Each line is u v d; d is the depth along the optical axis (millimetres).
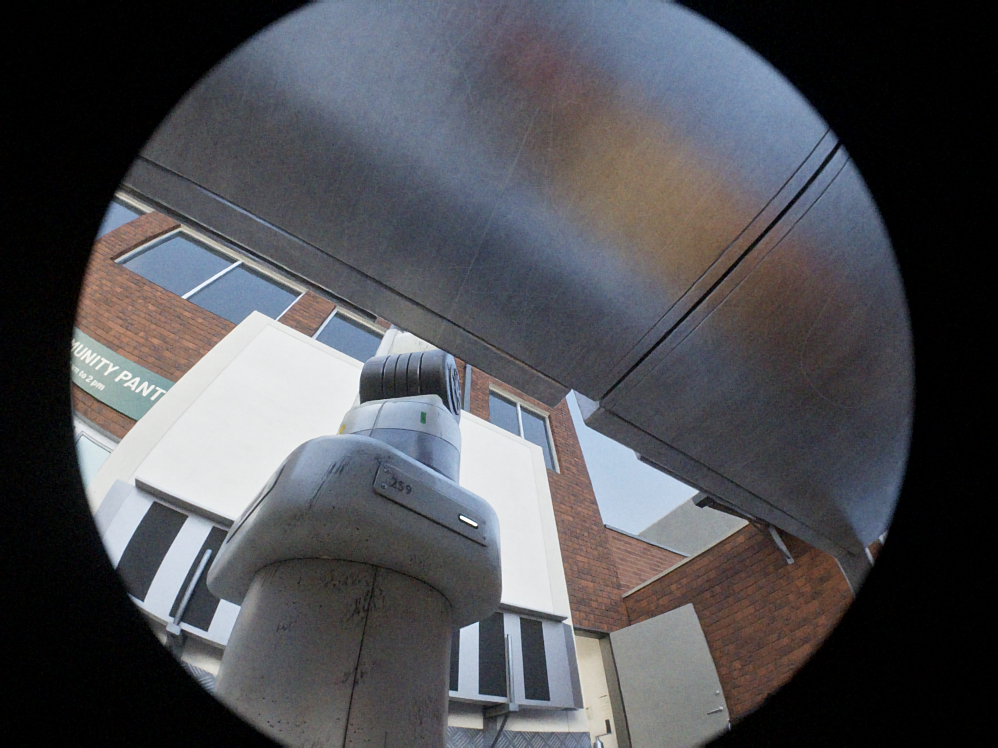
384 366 475
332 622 209
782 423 208
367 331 5856
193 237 4933
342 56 106
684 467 239
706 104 116
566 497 5516
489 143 124
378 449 281
